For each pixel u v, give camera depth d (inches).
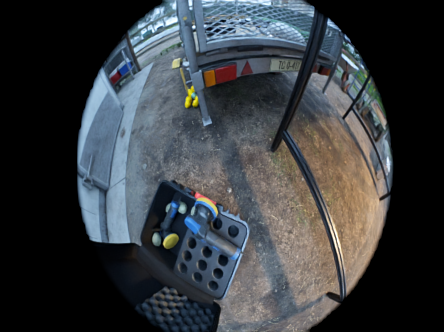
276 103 38.87
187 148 31.74
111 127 31.43
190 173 28.84
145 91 48.58
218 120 35.52
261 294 17.72
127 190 26.68
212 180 28.17
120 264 8.97
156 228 19.23
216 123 35.04
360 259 15.42
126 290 5.55
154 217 20.12
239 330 13.18
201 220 14.97
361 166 28.81
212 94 41.05
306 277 18.16
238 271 20.29
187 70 52.54
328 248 20.13
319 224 23.05
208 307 11.58
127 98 49.39
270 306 16.11
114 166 29.88
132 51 48.19
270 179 28.05
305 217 24.06
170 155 31.09
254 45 15.18
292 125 34.76
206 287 13.84
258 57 18.55
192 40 10.70
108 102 27.79
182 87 44.89
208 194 26.90
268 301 16.80
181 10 6.65
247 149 31.27
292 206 25.30
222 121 35.28
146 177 28.47
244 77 46.10
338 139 33.32
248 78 45.75
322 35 6.23
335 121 37.17
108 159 28.21
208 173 28.87
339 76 65.93
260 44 14.49
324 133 34.10
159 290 10.94
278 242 22.40
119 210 23.82
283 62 20.57
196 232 14.26
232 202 26.11
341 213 23.29
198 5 6.44
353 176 27.41
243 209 25.54
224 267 15.39
